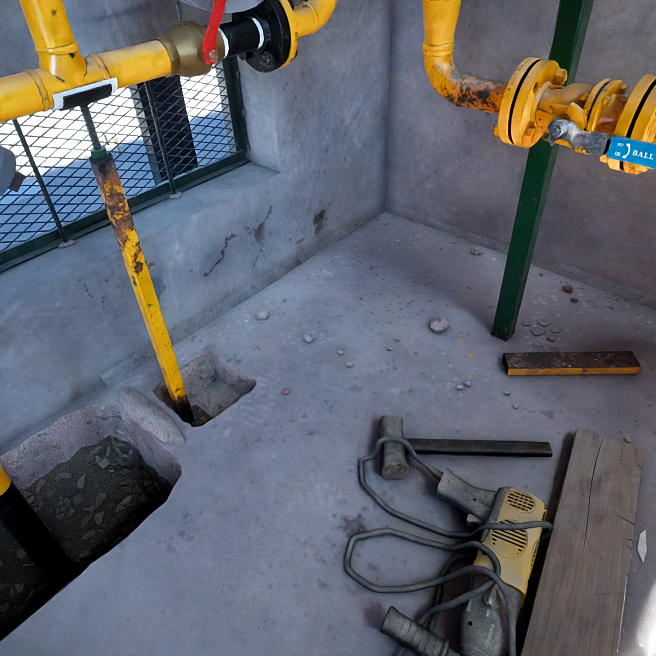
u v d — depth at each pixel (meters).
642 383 1.108
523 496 0.835
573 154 1.255
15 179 0.700
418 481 0.953
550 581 0.784
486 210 1.493
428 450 0.972
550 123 0.748
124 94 2.747
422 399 1.102
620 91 0.762
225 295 1.358
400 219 1.681
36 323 1.008
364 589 0.813
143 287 0.922
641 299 1.310
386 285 1.414
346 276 1.454
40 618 0.802
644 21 1.037
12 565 1.152
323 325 1.299
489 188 1.452
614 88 0.740
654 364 1.148
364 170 1.582
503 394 1.102
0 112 0.647
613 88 0.737
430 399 1.101
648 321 1.256
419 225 1.647
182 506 0.936
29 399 1.062
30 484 1.114
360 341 1.248
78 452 1.184
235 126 1.327
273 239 1.408
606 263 1.335
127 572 0.850
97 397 1.147
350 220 1.632
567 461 0.971
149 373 1.197
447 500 0.886
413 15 1.350
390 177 1.669
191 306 1.287
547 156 0.944
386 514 0.907
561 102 0.767
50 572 1.024
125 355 1.197
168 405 1.136
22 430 1.079
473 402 1.089
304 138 1.340
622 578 0.783
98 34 0.882
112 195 0.809
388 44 1.432
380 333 1.266
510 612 0.701
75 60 0.685
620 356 1.137
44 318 1.016
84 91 0.704
